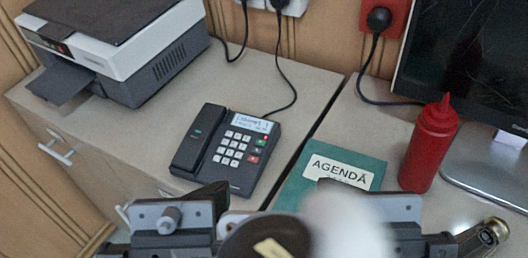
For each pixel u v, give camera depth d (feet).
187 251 0.564
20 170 3.376
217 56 3.018
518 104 1.732
